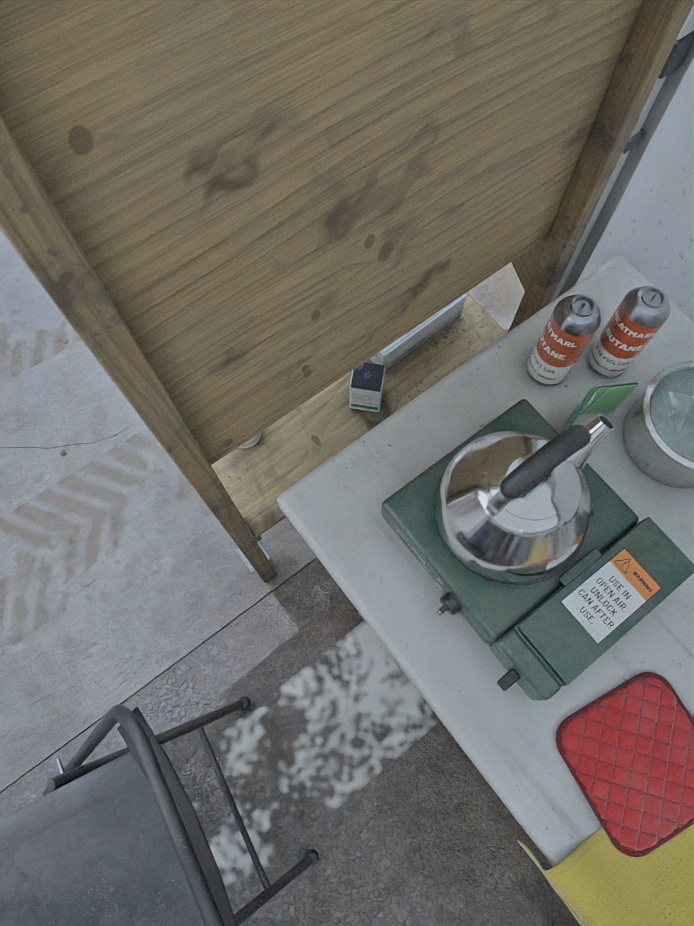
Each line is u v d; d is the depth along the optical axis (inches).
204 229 24.54
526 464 27.60
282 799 60.80
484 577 35.80
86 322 21.79
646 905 33.04
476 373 43.58
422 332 56.75
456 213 35.92
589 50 31.51
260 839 59.63
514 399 42.94
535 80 30.65
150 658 65.05
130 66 17.75
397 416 42.46
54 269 19.24
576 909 33.36
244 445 54.42
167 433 30.86
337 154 25.99
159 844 44.34
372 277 35.48
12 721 62.90
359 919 57.48
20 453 72.43
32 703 63.50
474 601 35.46
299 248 29.23
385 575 38.86
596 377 43.53
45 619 66.27
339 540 39.57
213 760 56.85
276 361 35.95
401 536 38.18
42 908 43.01
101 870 43.76
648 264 51.49
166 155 20.86
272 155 23.80
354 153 26.59
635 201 48.78
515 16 26.15
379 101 25.12
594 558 35.64
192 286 26.64
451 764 61.93
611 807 34.19
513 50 27.81
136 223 22.26
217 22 18.35
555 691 33.52
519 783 35.07
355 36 21.87
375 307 38.50
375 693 64.02
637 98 34.70
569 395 43.06
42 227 17.85
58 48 16.21
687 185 44.11
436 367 58.01
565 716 36.25
